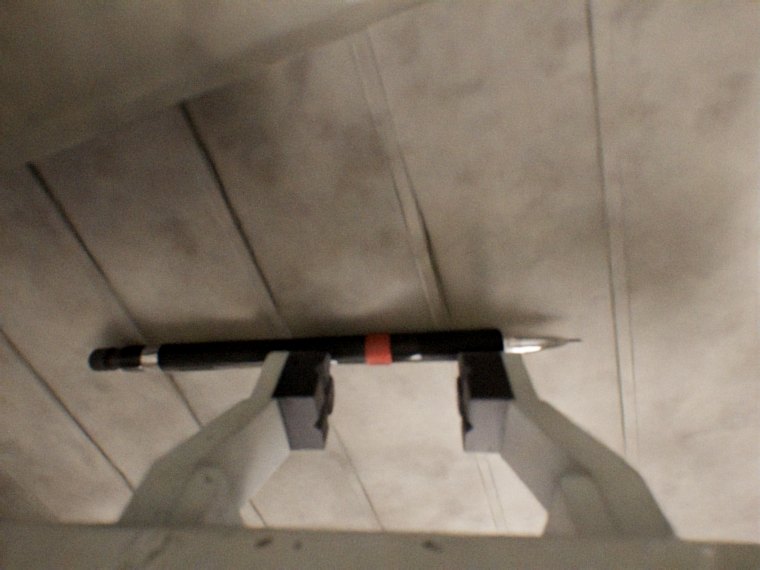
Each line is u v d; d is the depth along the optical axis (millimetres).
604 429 118
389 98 84
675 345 104
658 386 110
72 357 125
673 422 115
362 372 117
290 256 103
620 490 60
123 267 109
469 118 85
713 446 117
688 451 119
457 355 101
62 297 115
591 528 55
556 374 111
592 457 65
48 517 162
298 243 101
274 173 94
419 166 90
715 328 101
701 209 88
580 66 79
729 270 94
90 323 118
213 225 101
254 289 106
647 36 76
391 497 140
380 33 79
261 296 107
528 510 137
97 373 127
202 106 88
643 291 98
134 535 50
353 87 84
